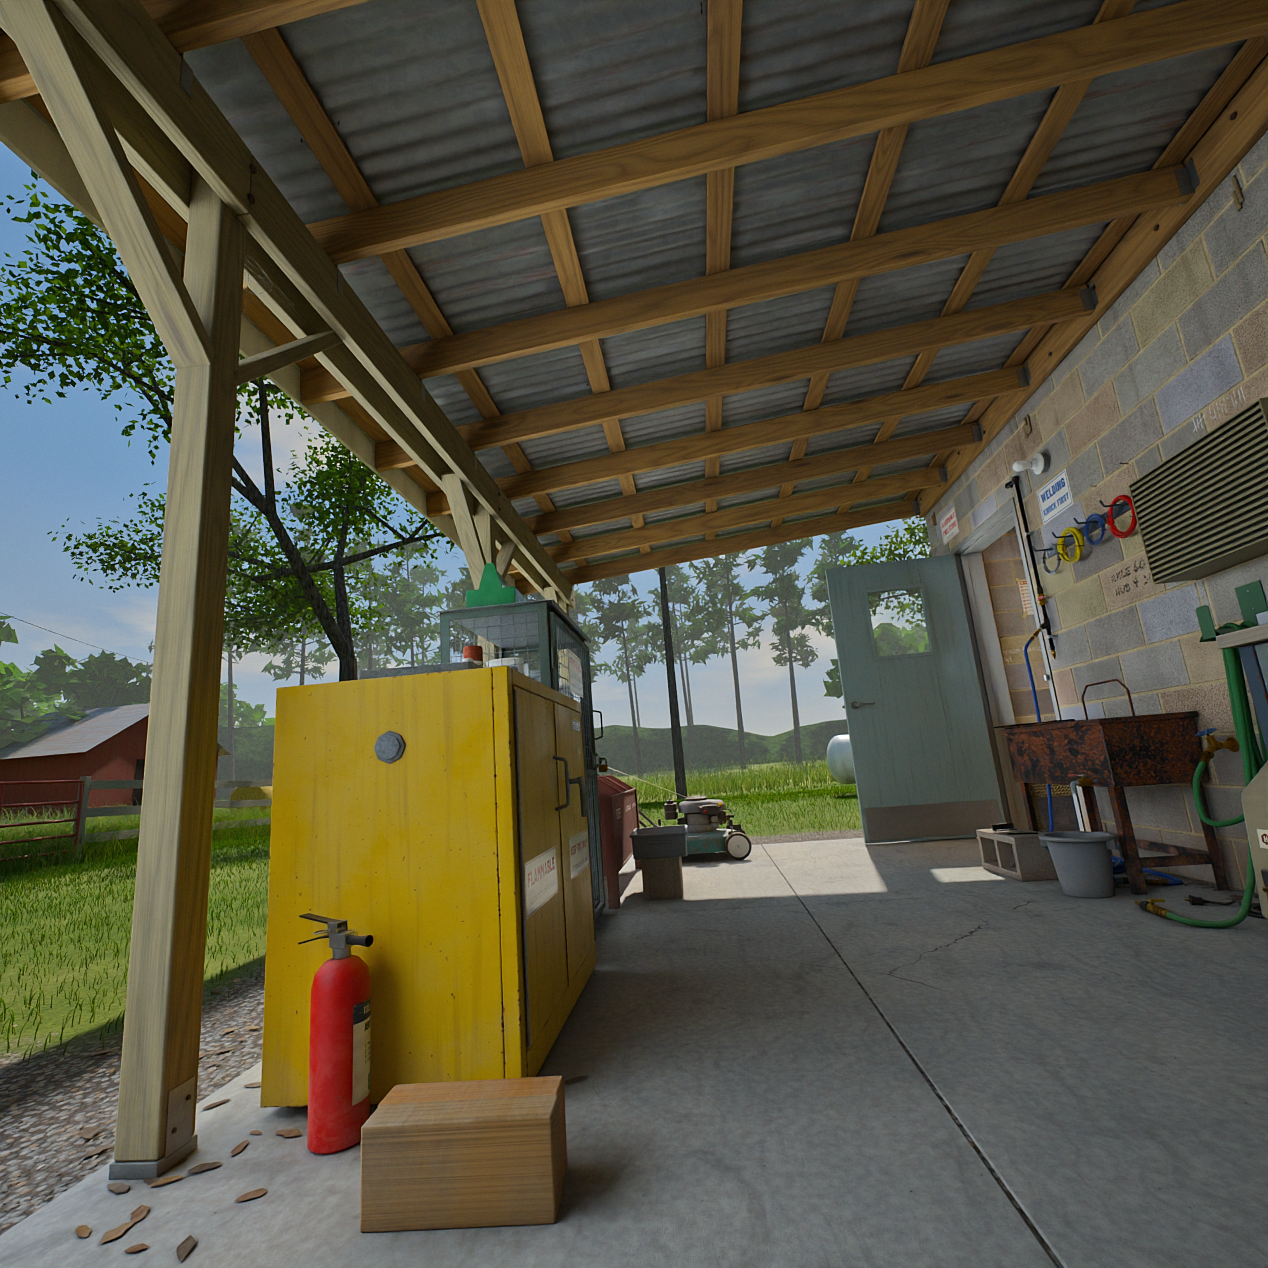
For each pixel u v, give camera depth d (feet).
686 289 8.227
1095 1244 2.688
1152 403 8.870
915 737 15.068
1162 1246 2.651
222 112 5.545
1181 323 8.243
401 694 4.764
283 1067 4.334
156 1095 3.790
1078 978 5.649
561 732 6.263
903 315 9.870
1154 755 8.579
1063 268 9.466
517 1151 3.129
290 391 8.382
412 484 11.963
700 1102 4.066
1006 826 10.802
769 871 12.280
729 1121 3.824
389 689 4.783
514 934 4.335
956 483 15.325
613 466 12.237
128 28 4.164
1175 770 8.514
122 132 4.555
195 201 5.131
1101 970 5.797
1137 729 8.665
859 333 10.125
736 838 14.051
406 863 4.512
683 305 8.186
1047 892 8.885
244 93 5.425
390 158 6.189
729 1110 3.945
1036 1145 3.373
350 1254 2.968
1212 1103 3.626
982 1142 3.434
